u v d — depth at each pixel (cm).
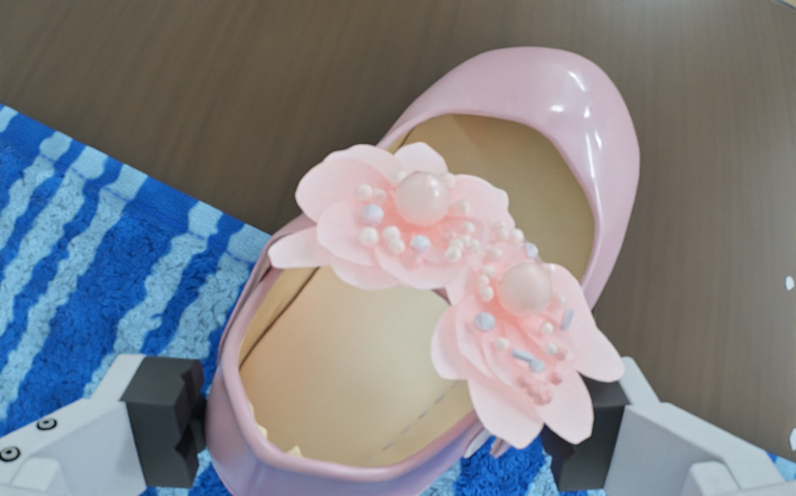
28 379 12.7
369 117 16.0
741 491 6.3
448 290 9.1
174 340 13.3
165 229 14.2
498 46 17.1
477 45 17.1
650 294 14.9
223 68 16.3
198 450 10.9
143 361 10.5
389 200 10.0
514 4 17.7
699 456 8.2
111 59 16.3
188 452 10.0
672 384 14.1
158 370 10.3
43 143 14.8
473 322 8.7
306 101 16.1
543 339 9.2
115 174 14.6
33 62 16.1
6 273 13.5
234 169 15.3
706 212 15.8
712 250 15.4
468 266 8.9
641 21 18.0
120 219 14.2
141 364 10.4
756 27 18.5
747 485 7.3
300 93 16.1
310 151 15.6
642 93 17.0
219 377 9.6
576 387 9.2
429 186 9.2
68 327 13.2
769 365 14.4
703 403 14.0
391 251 8.9
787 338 14.7
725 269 15.2
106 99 15.8
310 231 9.5
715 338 14.6
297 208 15.0
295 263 8.8
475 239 9.2
